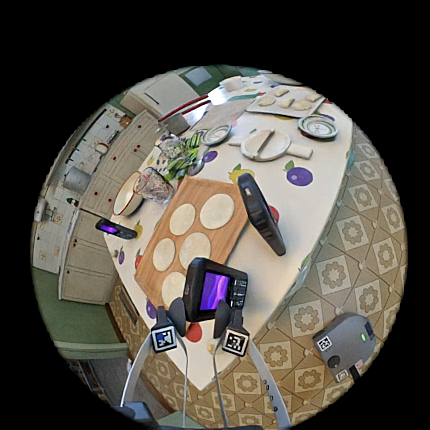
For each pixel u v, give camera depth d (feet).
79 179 3.504
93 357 3.643
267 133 0.955
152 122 3.923
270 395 0.206
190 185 1.197
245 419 2.344
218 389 0.217
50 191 3.277
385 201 1.992
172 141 0.923
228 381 2.944
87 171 4.367
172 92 3.422
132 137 3.828
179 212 1.163
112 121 3.810
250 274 0.815
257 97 1.186
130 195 1.747
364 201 2.346
